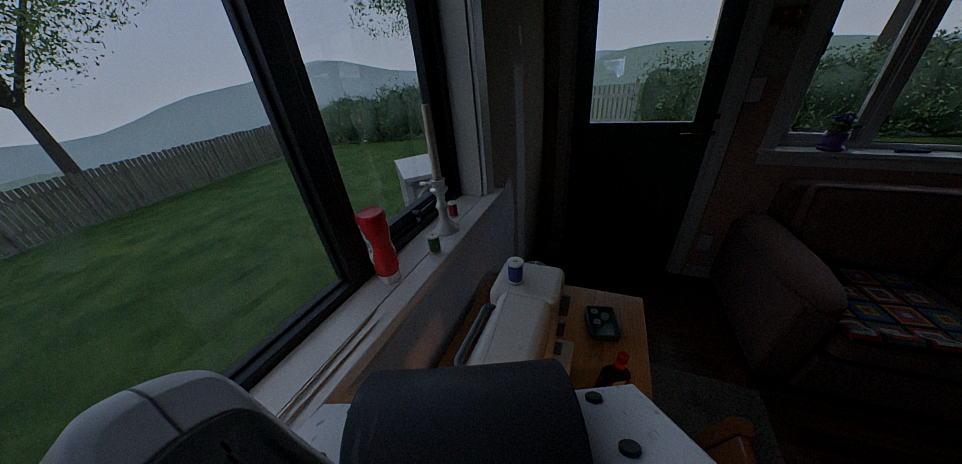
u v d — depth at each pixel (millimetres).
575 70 1506
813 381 978
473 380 83
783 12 1010
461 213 783
